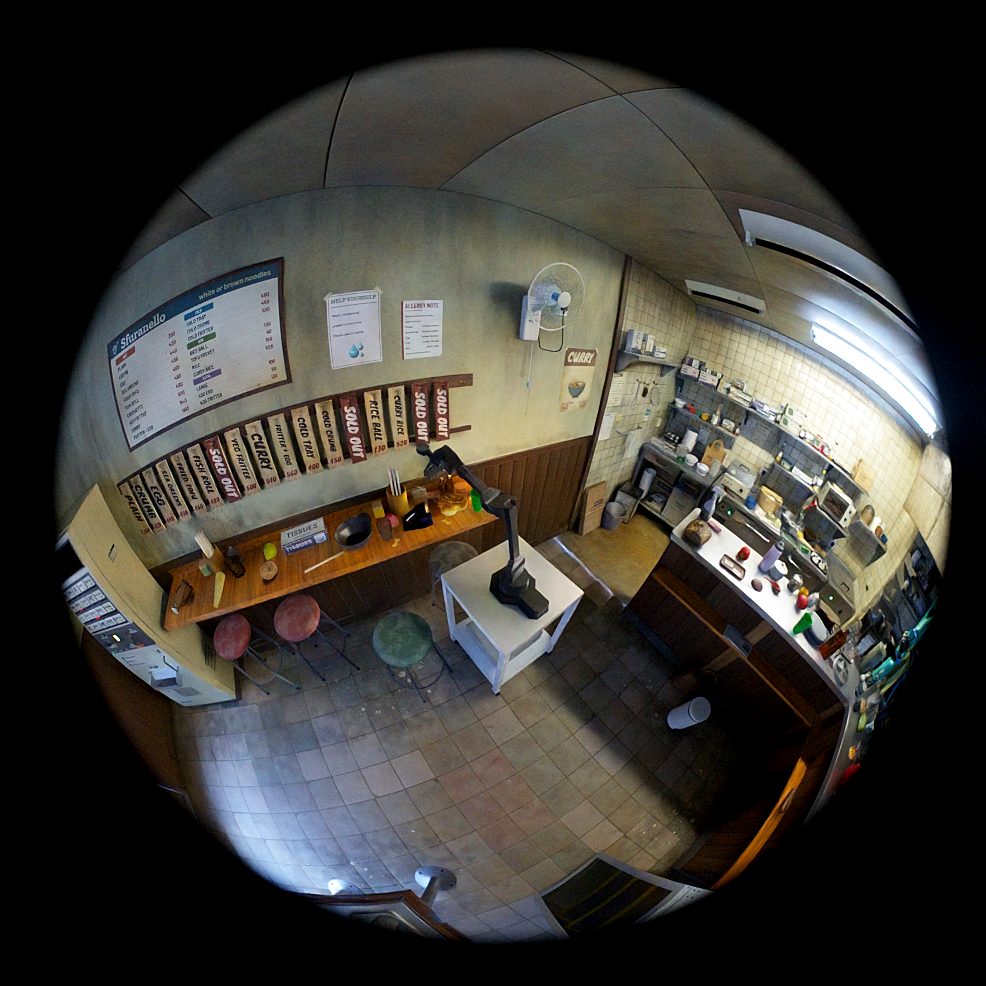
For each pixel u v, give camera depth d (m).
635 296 1.470
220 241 0.281
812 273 0.291
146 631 0.380
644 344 1.655
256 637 1.214
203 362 0.503
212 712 0.727
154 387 0.374
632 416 2.244
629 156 0.272
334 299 0.717
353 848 0.410
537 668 1.558
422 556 1.724
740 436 2.070
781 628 0.745
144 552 0.524
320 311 0.715
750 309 1.047
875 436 0.699
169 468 0.558
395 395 1.064
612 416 2.057
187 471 0.617
